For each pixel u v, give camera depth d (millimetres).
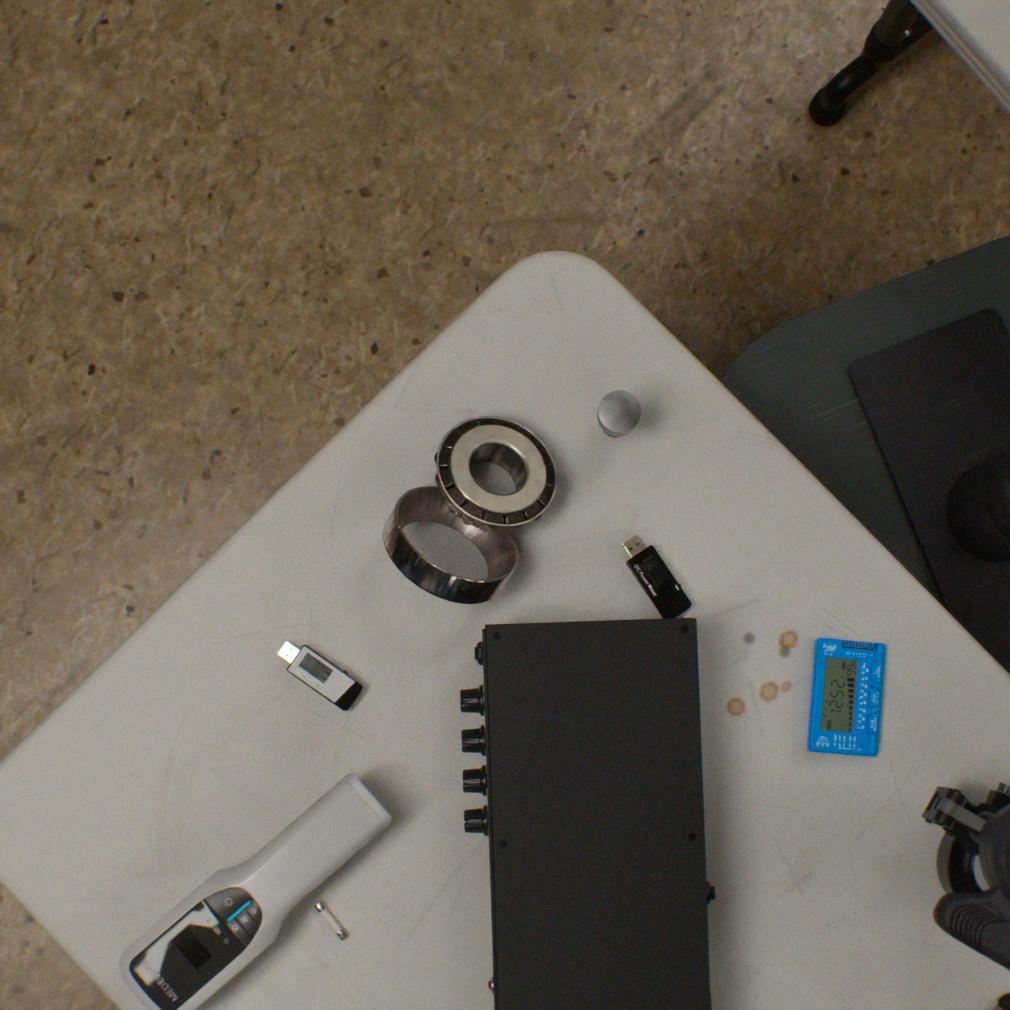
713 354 2033
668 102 2061
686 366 1404
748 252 2044
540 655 1308
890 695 1379
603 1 2073
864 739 1363
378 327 2039
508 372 1405
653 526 1393
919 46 2066
